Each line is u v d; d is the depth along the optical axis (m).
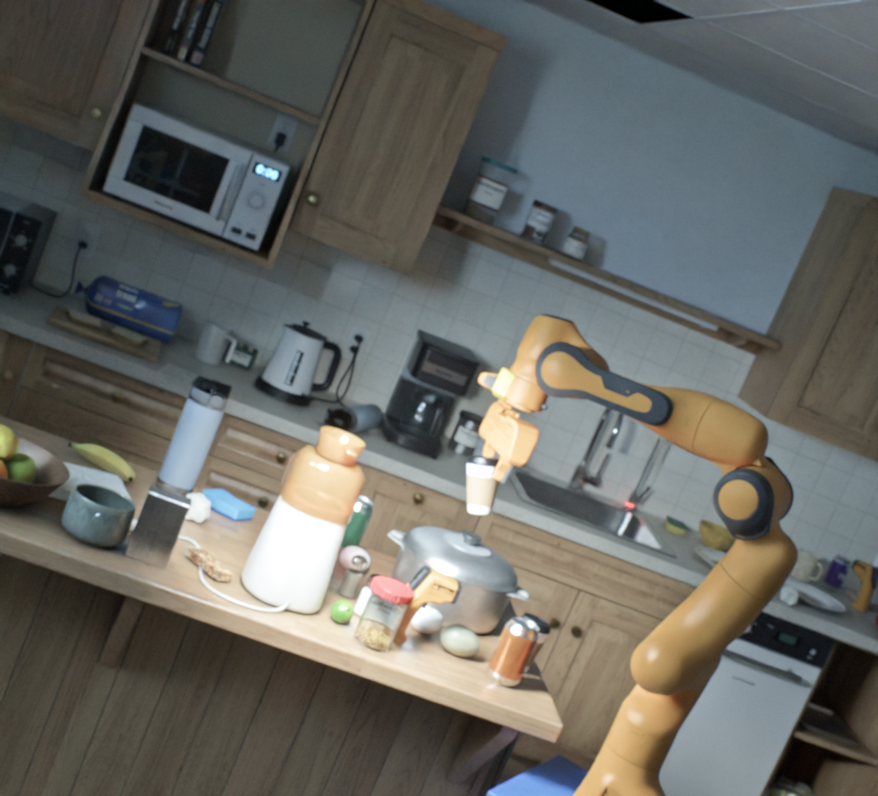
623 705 2.655
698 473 5.075
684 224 4.880
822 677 5.285
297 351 4.480
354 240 4.457
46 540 2.555
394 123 4.390
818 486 5.128
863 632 4.640
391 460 4.324
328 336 4.843
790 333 4.780
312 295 4.807
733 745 4.674
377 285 4.820
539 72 4.722
